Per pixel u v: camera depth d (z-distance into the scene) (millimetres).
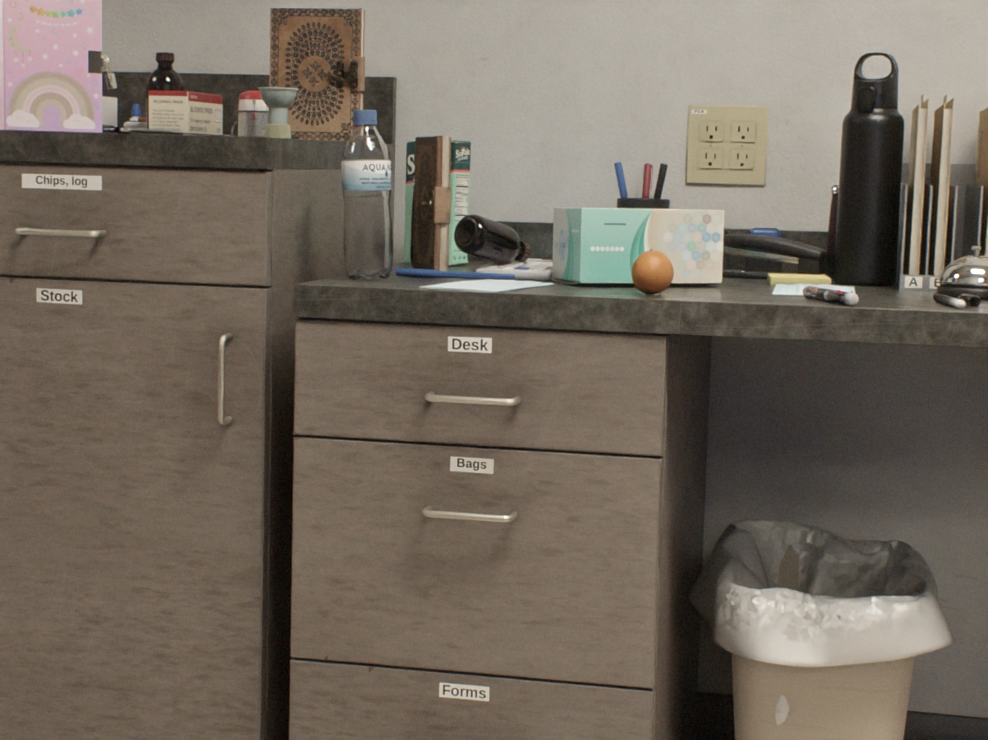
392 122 2669
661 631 2085
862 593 2418
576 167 2638
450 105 2668
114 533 2210
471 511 2059
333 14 2413
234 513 2174
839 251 2321
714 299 2005
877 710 2116
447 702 2090
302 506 2102
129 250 2165
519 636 2063
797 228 2581
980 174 2380
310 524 2102
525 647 2063
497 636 2069
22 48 2214
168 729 2224
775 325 1958
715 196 2600
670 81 2596
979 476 2566
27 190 2184
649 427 2004
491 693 2078
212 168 2153
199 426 2171
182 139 2131
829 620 2082
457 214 2498
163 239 2154
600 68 2615
